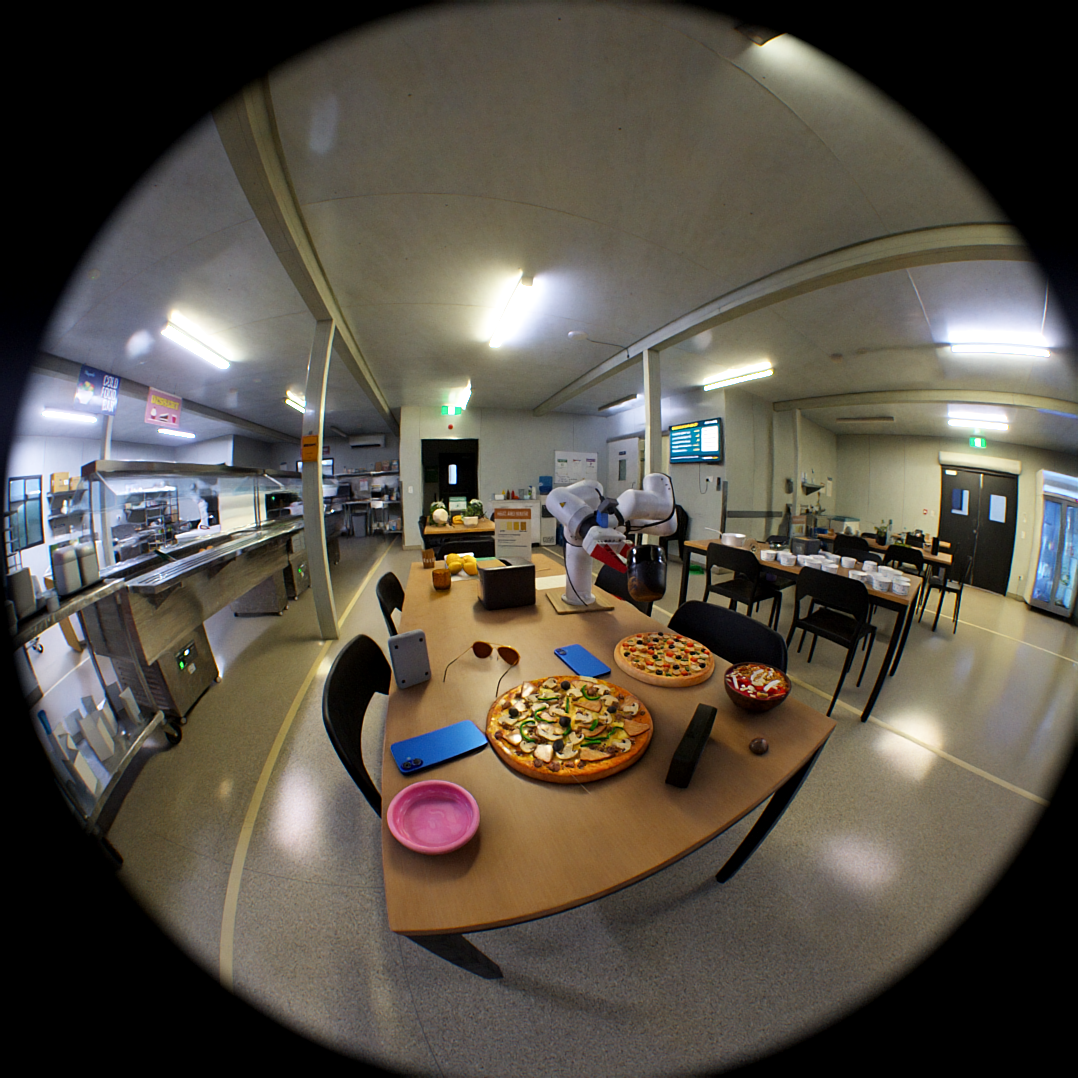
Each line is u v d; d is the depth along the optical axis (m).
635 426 5.836
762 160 0.487
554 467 6.524
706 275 1.577
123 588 0.509
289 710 1.252
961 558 2.735
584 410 6.186
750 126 0.318
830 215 0.621
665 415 5.007
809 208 0.653
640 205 1.025
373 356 2.874
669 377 3.889
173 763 0.492
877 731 0.967
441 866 0.241
